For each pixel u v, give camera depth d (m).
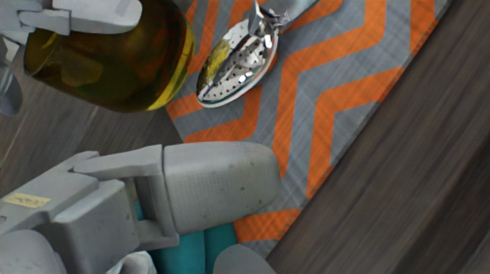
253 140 0.329
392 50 0.273
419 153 0.248
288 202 0.293
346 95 0.286
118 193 0.177
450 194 0.234
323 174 0.282
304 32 0.325
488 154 0.232
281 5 0.349
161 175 0.183
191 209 0.185
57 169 0.190
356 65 0.288
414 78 0.262
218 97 0.334
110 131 0.474
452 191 0.233
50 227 0.166
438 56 0.256
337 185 0.277
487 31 0.239
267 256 0.297
